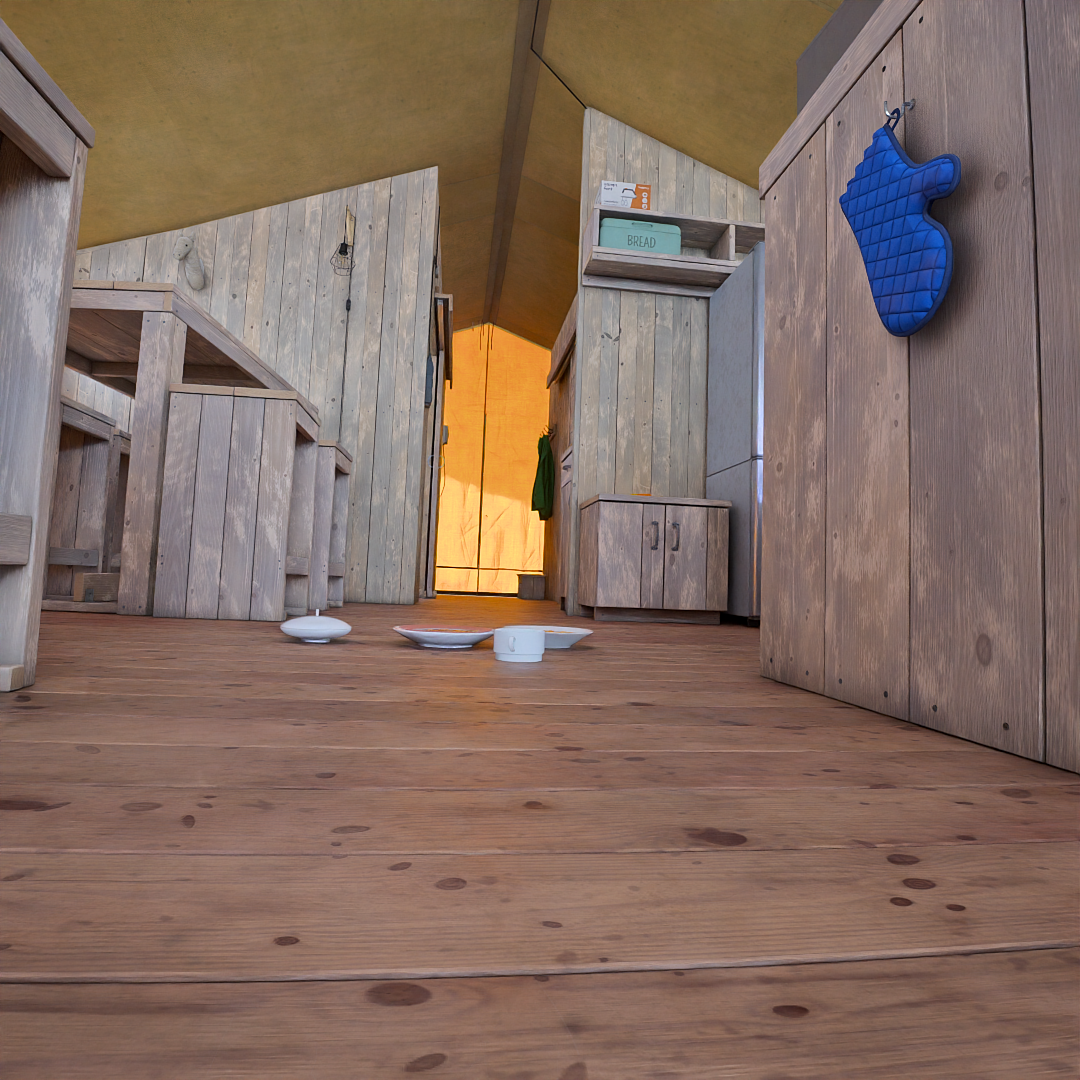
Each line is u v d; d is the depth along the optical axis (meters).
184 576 2.082
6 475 0.817
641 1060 0.216
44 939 0.267
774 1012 0.243
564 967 0.269
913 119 0.856
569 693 0.954
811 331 1.099
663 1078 0.208
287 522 2.134
